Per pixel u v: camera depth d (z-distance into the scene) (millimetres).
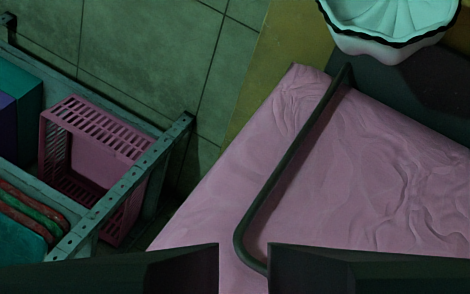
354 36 334
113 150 1544
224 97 1619
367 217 386
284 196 380
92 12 1658
